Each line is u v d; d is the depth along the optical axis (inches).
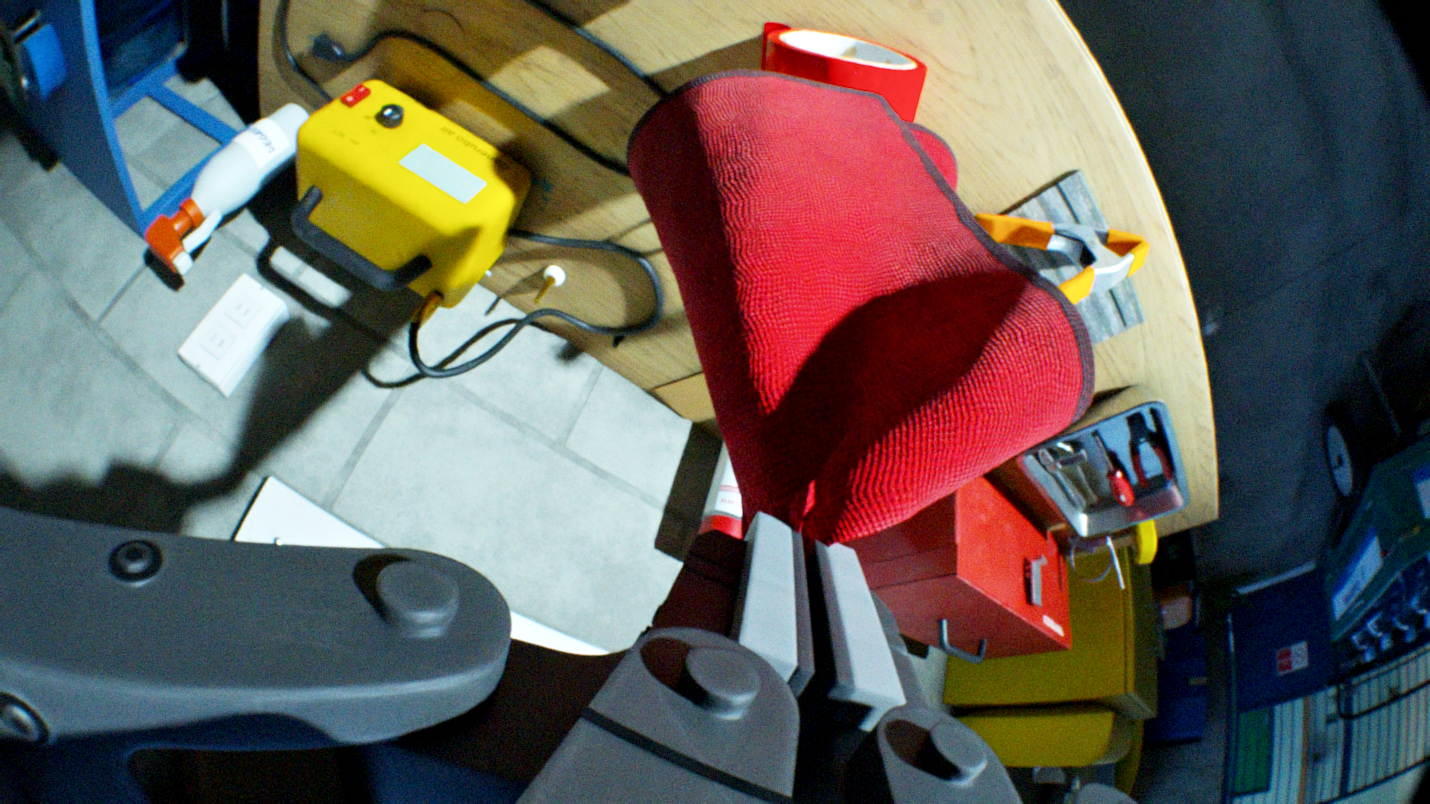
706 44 10.77
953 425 2.40
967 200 12.15
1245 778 72.86
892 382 2.89
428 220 12.82
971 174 11.43
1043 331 2.57
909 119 8.68
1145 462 17.29
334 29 11.06
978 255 3.57
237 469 13.36
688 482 25.56
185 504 11.58
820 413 3.11
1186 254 31.38
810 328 3.33
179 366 12.49
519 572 19.01
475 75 12.63
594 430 23.38
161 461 11.28
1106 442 17.46
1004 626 21.02
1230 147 19.96
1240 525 57.42
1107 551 26.73
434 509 17.83
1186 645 72.89
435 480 18.23
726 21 10.05
